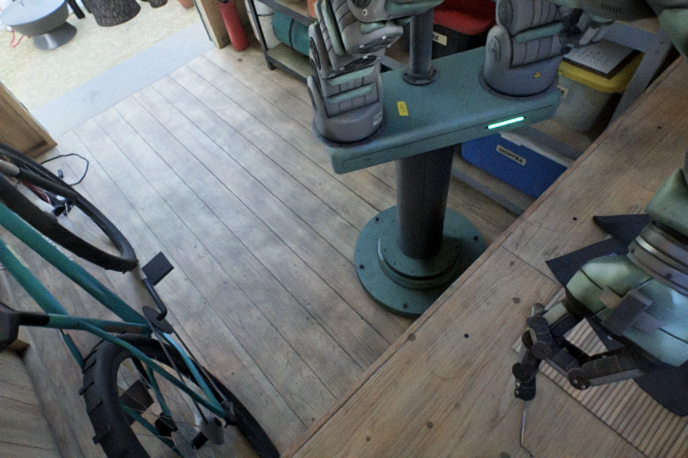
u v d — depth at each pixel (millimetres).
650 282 295
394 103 1005
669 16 278
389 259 1586
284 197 2021
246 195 2062
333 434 578
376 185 1987
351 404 598
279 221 1940
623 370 314
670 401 538
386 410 587
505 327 631
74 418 1539
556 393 570
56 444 1457
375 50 656
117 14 3234
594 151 802
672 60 1382
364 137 938
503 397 576
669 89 868
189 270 1850
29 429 1391
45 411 1530
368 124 915
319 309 1659
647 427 530
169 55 2923
